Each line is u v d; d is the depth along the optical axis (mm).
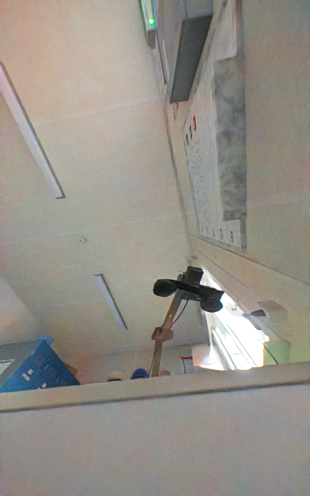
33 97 1218
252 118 398
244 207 517
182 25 450
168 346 2431
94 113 1261
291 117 304
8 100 1167
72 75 1169
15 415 215
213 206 757
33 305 2075
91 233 1673
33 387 1411
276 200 389
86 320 2193
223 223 698
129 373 2121
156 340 813
